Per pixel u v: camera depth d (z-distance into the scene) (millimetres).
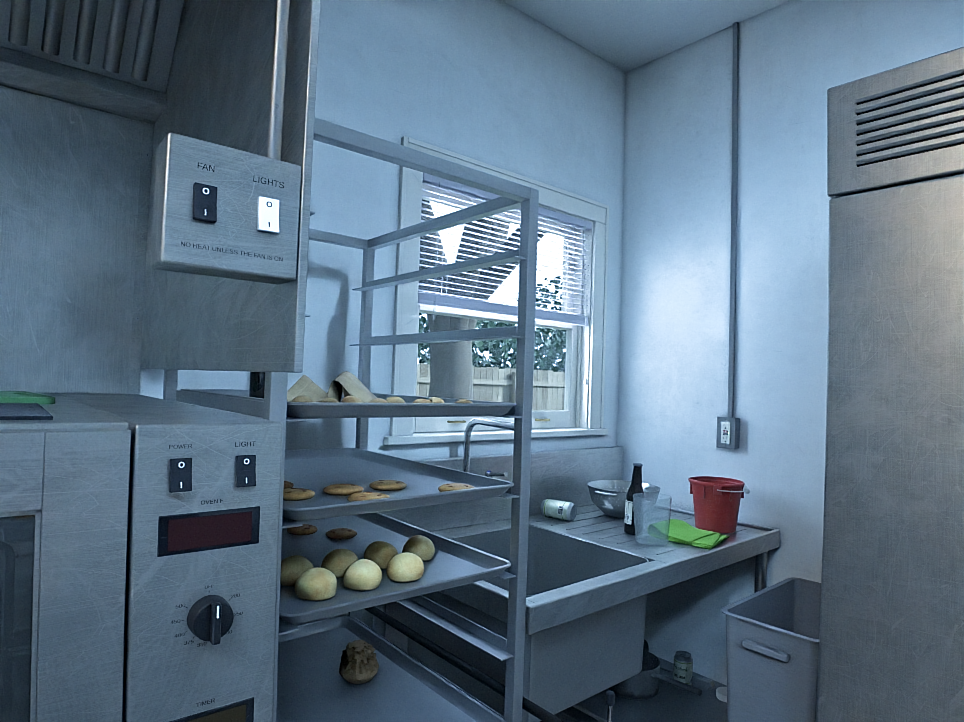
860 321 1205
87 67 1246
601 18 2267
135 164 1416
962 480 1063
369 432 1830
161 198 628
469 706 1205
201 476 655
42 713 559
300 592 959
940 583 1080
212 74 1054
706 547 1812
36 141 1288
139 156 1421
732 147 2241
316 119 877
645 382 2514
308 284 1703
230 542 674
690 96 2402
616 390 2611
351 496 1016
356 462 1499
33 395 917
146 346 1378
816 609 1896
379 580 1031
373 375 1839
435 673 1316
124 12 1213
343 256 1773
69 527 576
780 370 2086
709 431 2282
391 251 1879
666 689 2104
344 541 1326
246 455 682
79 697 579
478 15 2107
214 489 664
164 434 631
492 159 2149
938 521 1087
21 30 1144
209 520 659
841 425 1225
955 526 1067
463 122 2064
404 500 982
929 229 1118
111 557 599
